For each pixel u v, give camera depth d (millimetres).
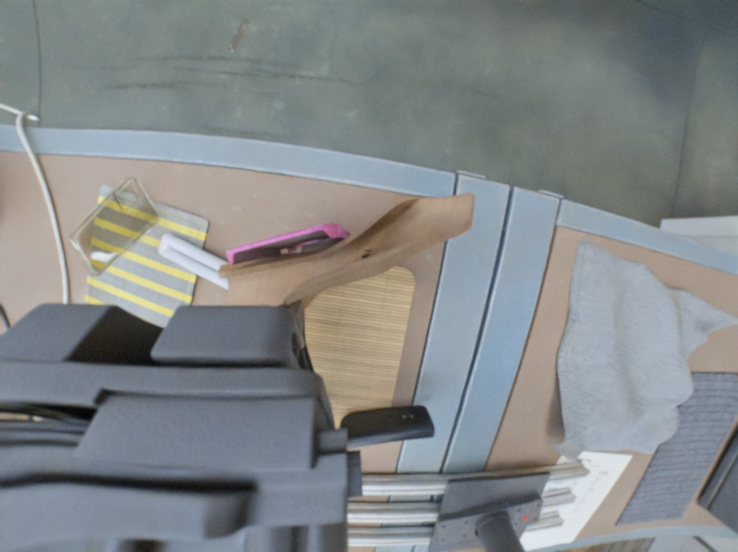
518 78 1052
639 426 335
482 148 1102
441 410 307
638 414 305
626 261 273
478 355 297
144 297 258
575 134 1110
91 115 962
